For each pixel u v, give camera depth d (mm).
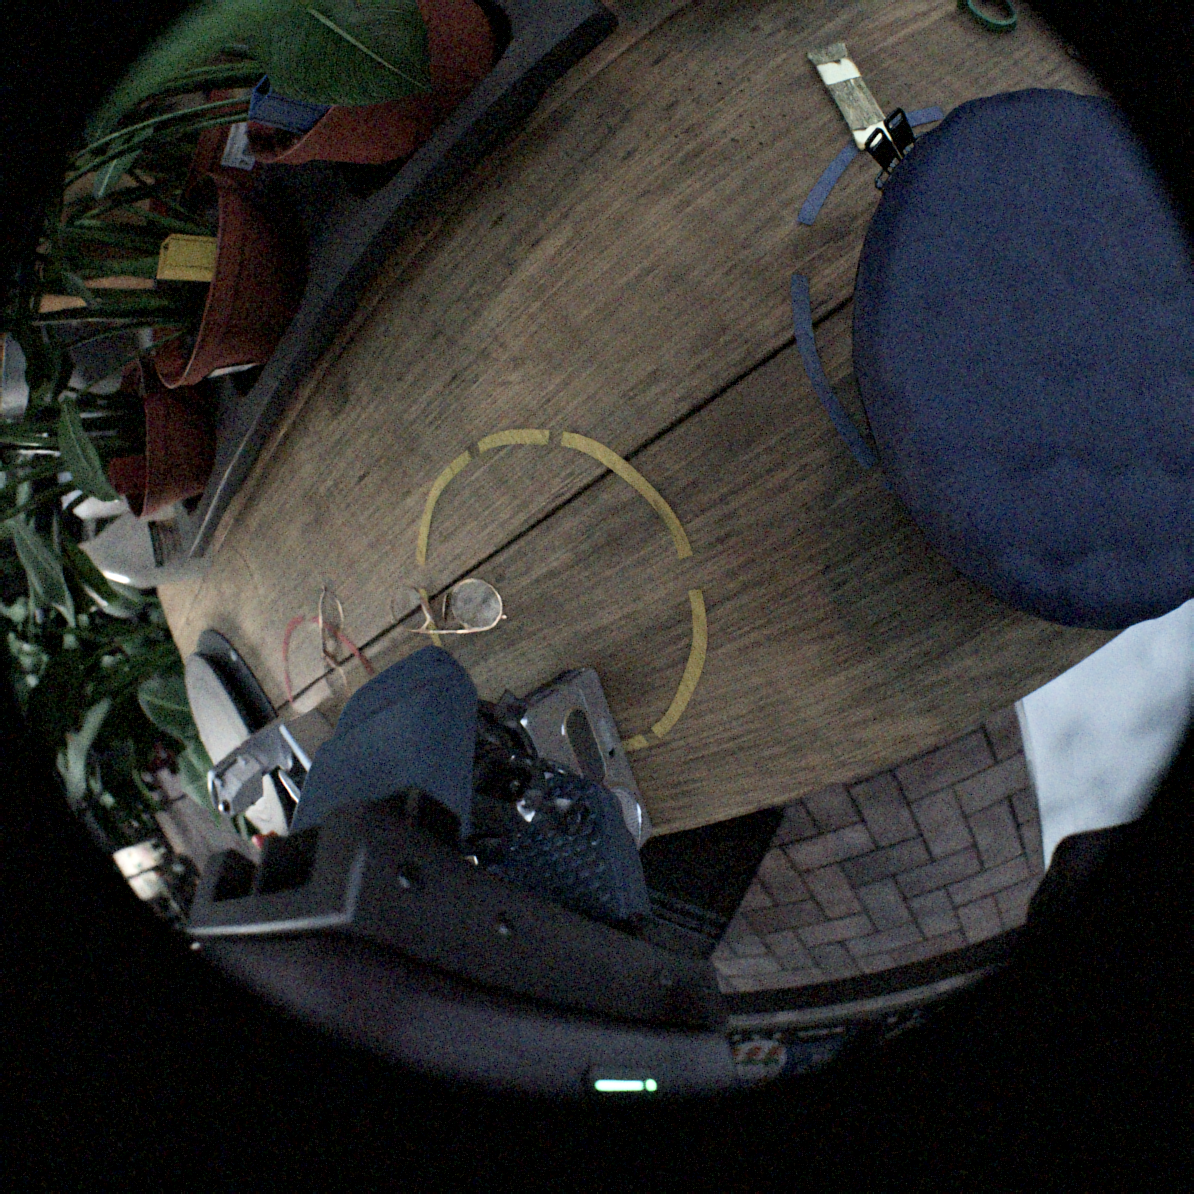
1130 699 257
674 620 260
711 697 254
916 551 205
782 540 232
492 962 51
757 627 241
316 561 397
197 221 268
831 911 1013
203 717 551
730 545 244
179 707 877
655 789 274
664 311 247
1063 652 173
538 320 278
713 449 243
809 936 1040
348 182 267
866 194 198
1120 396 101
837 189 203
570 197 263
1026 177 106
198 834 4468
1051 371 113
